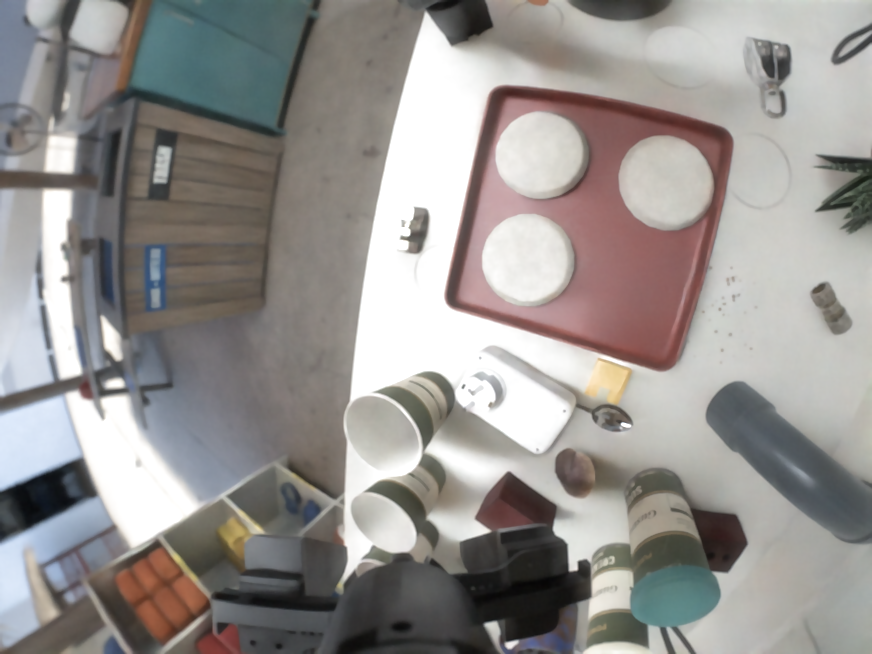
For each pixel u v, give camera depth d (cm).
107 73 67.0
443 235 34.0
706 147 23.2
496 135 29.6
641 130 25.0
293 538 12.2
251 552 11.3
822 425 23.2
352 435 29.7
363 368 41.0
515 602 11.2
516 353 33.8
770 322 24.3
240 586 10.0
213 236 128.6
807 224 21.3
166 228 104.9
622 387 29.8
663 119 23.7
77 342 172.1
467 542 17.9
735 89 21.1
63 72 256.5
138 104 73.4
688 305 26.2
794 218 21.7
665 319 27.7
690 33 21.1
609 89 25.5
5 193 170.5
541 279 29.6
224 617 8.5
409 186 34.3
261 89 120.7
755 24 18.2
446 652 5.2
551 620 12.6
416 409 28.0
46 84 175.2
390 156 34.3
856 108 16.2
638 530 24.3
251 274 157.2
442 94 30.9
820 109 18.1
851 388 21.5
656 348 28.4
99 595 70.5
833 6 13.7
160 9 61.8
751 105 20.9
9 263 207.5
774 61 17.1
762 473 19.3
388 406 35.0
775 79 17.8
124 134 75.9
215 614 8.5
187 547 121.9
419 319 36.8
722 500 28.5
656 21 22.0
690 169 23.2
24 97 146.6
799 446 17.2
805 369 23.5
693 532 21.4
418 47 30.5
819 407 23.2
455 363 36.3
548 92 25.7
